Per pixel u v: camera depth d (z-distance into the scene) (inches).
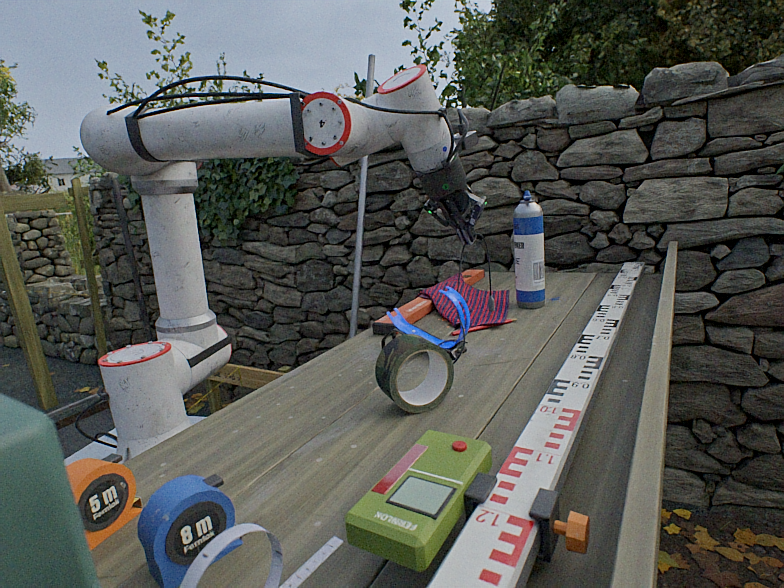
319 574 15.48
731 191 53.02
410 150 28.97
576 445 19.23
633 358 29.96
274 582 14.44
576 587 14.05
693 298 56.28
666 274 36.03
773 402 53.75
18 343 168.79
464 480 15.60
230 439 24.92
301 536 17.29
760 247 52.59
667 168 55.25
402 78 27.21
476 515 14.67
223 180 93.53
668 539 55.27
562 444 18.16
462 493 15.27
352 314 71.96
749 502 56.87
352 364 33.85
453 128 68.25
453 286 49.74
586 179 60.45
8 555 7.04
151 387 31.43
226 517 16.58
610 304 37.07
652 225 57.77
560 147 62.09
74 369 139.95
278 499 19.55
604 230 62.36
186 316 35.92
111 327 129.53
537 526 14.11
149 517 15.48
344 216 81.56
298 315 92.09
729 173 53.29
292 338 94.24
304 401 28.59
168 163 32.88
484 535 13.80
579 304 42.92
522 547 13.22
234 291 100.97
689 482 60.42
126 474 19.01
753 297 53.11
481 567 12.65
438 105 27.80
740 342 54.31
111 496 18.35
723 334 55.34
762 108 50.54
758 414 54.74
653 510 11.95
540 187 63.31
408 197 74.24
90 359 140.25
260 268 94.76
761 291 52.73
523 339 35.35
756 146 52.02
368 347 37.12
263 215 92.96
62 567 7.66
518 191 65.53
